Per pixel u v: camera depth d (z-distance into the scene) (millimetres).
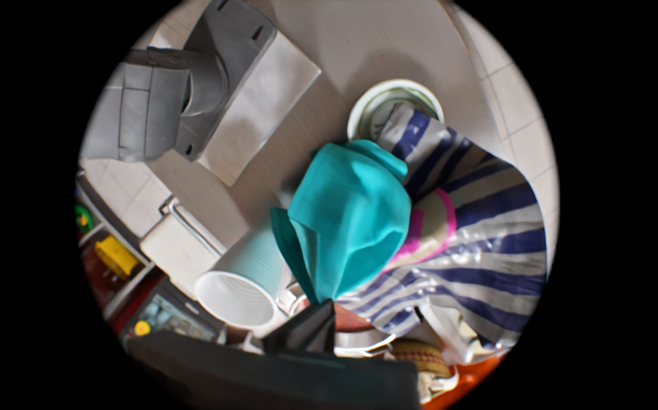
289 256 183
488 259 181
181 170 290
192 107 176
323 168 224
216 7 172
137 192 1438
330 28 189
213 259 559
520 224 150
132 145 116
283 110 225
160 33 194
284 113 226
